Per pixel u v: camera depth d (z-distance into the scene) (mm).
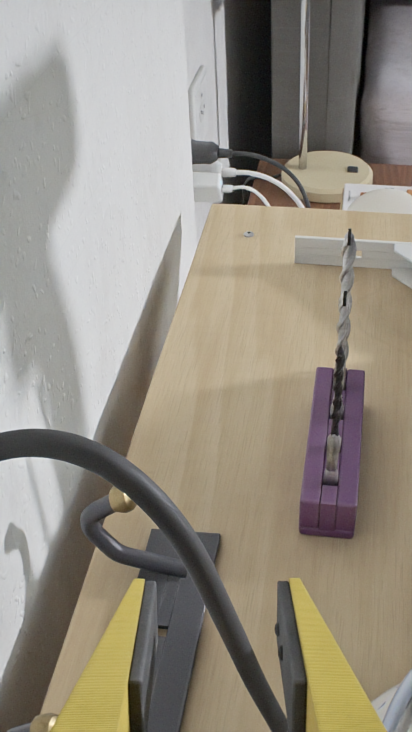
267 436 493
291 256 634
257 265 627
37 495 422
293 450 483
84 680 116
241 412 509
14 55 349
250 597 410
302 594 142
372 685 370
